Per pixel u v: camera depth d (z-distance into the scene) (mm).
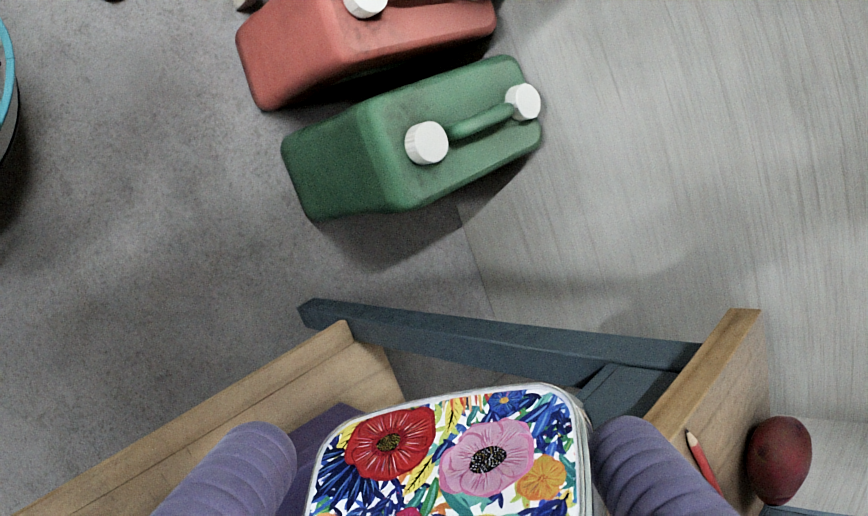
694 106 799
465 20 913
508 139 966
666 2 751
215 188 1019
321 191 1030
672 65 796
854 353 720
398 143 837
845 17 538
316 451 805
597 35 872
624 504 85
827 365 771
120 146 913
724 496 427
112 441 898
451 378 1340
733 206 818
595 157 990
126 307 923
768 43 656
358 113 840
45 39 812
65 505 672
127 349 923
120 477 728
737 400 426
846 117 606
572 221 1097
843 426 759
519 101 935
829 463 708
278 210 1093
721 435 410
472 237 1351
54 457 829
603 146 966
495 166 953
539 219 1163
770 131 716
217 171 1021
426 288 1297
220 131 1022
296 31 847
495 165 952
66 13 831
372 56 817
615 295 1092
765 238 794
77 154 867
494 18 953
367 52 807
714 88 759
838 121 619
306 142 996
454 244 1343
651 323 1050
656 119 862
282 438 111
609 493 93
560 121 1013
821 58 599
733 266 861
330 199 1017
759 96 706
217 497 81
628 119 903
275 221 1090
